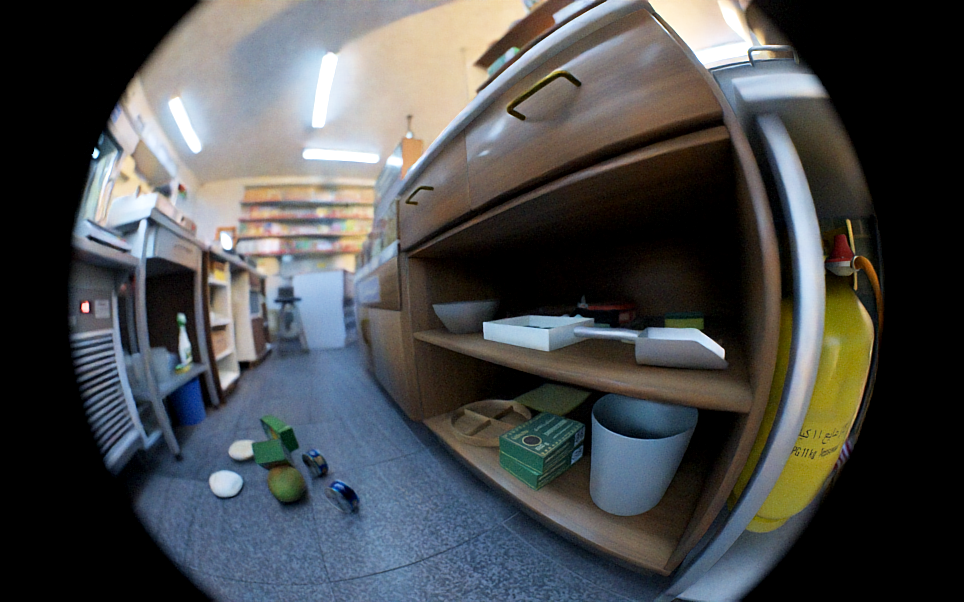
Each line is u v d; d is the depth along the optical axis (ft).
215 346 2.828
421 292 2.544
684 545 0.363
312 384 4.363
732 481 0.331
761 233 0.347
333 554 0.823
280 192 10.562
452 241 1.908
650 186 0.836
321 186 11.633
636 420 1.327
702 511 0.426
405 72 5.858
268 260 10.381
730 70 0.294
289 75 4.253
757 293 0.452
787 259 0.568
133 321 1.292
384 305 3.038
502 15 3.679
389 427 2.882
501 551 1.019
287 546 0.728
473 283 2.913
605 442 0.991
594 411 1.251
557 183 0.945
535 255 3.010
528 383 3.401
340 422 2.904
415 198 2.070
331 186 11.945
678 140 0.504
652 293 2.160
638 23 0.367
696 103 0.370
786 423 0.218
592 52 0.586
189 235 1.898
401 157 6.426
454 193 1.513
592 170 0.801
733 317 1.367
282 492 1.118
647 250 2.167
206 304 2.603
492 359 1.404
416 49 4.873
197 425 1.711
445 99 7.645
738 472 0.325
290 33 2.593
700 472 0.921
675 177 0.708
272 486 1.123
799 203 0.200
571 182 0.888
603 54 0.554
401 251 2.455
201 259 2.455
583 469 1.423
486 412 2.582
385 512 1.384
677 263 1.905
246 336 4.919
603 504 0.965
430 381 2.559
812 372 0.174
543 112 0.866
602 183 0.864
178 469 0.737
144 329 0.901
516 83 0.956
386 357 3.165
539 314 2.464
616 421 1.365
